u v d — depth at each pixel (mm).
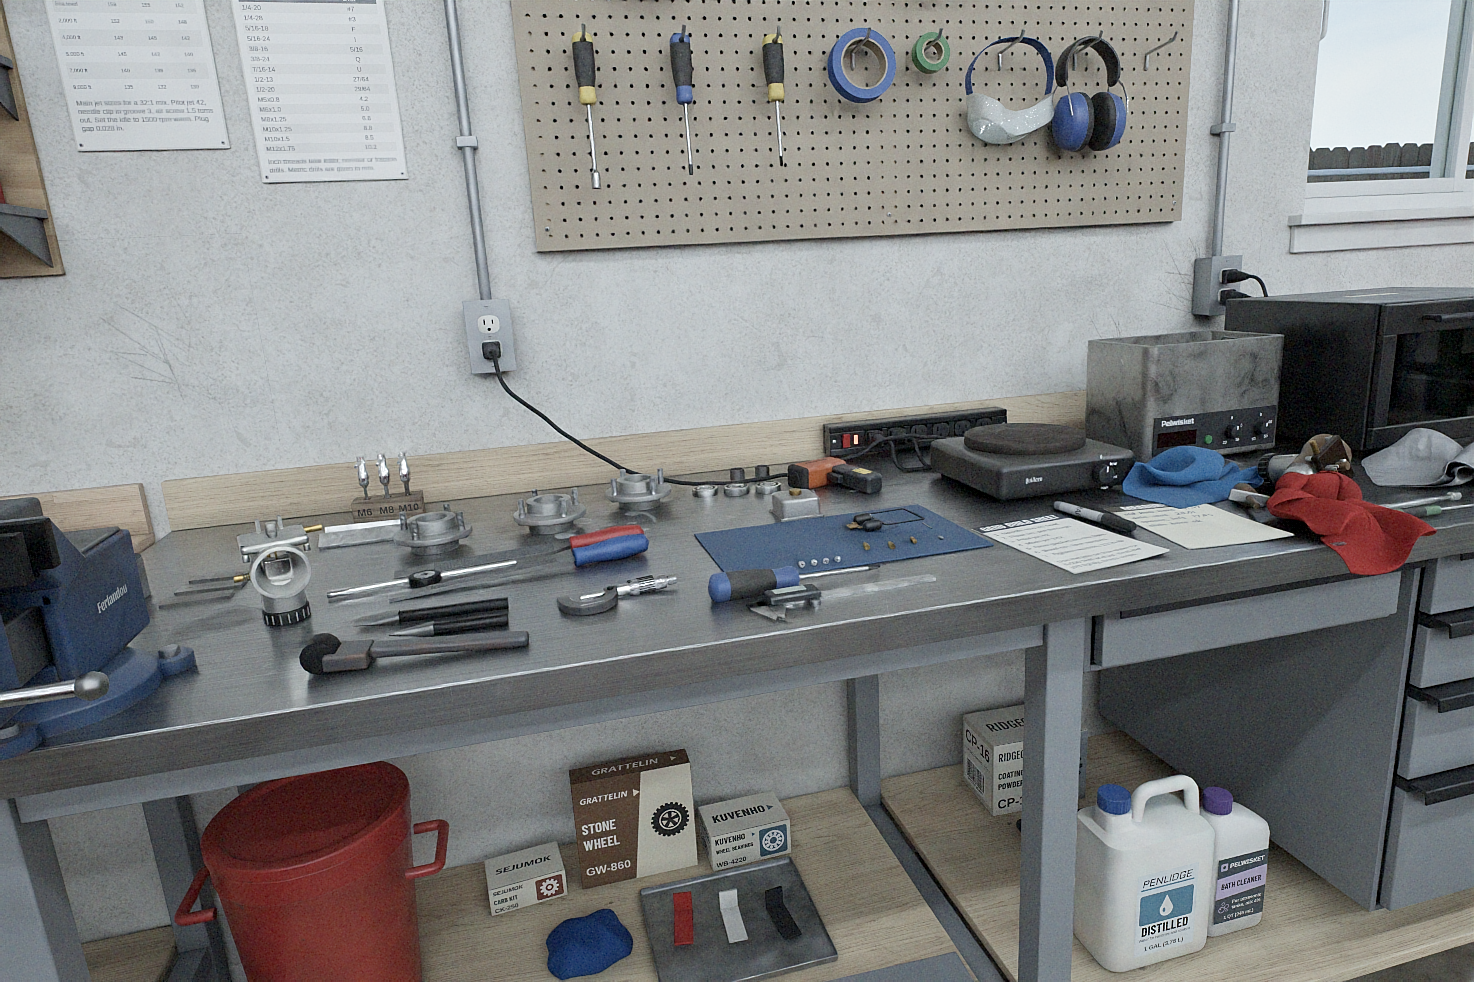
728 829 1588
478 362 1420
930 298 1652
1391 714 1241
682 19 1413
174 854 1451
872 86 1455
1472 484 1251
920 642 922
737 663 873
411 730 803
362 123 1345
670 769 1548
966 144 1580
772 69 1411
